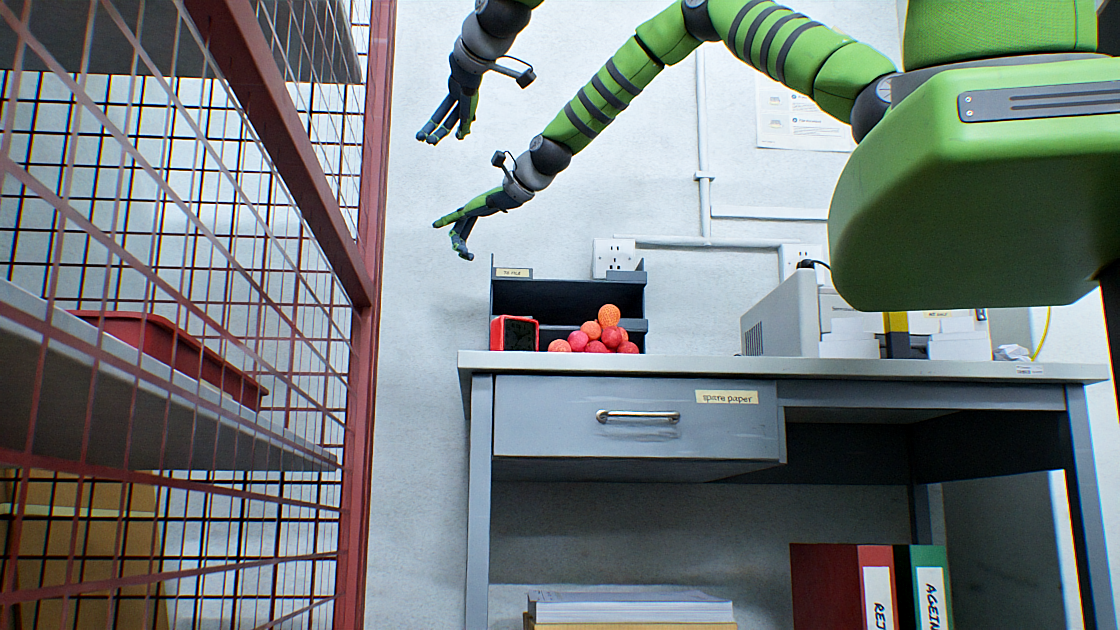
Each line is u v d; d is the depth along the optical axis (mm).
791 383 1334
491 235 1964
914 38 795
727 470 1450
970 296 1121
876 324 1478
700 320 1956
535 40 2085
